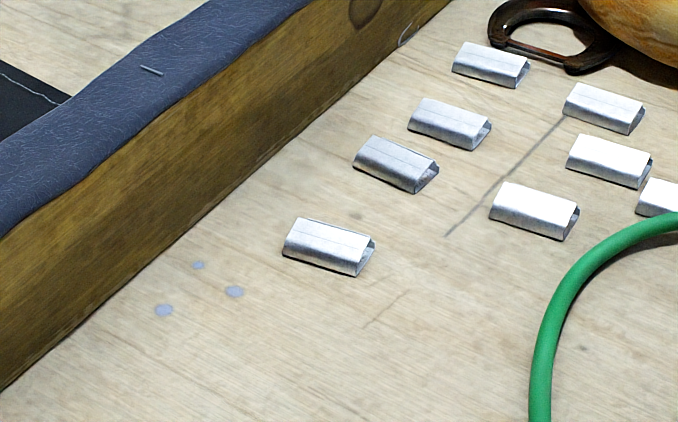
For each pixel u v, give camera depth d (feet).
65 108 1.586
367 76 2.015
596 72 2.012
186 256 1.702
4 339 1.491
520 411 1.486
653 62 2.030
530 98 1.962
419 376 1.531
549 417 1.451
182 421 1.485
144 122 1.572
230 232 1.737
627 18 1.973
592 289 1.639
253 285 1.657
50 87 2.001
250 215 1.763
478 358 1.551
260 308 1.624
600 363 1.541
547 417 1.448
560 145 1.870
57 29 2.138
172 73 1.640
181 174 1.678
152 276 1.673
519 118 1.923
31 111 1.953
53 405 1.507
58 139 1.537
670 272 1.660
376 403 1.500
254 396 1.512
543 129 1.901
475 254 1.694
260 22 1.733
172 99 1.606
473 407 1.492
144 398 1.513
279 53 1.776
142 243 1.659
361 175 1.826
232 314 1.617
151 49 1.684
